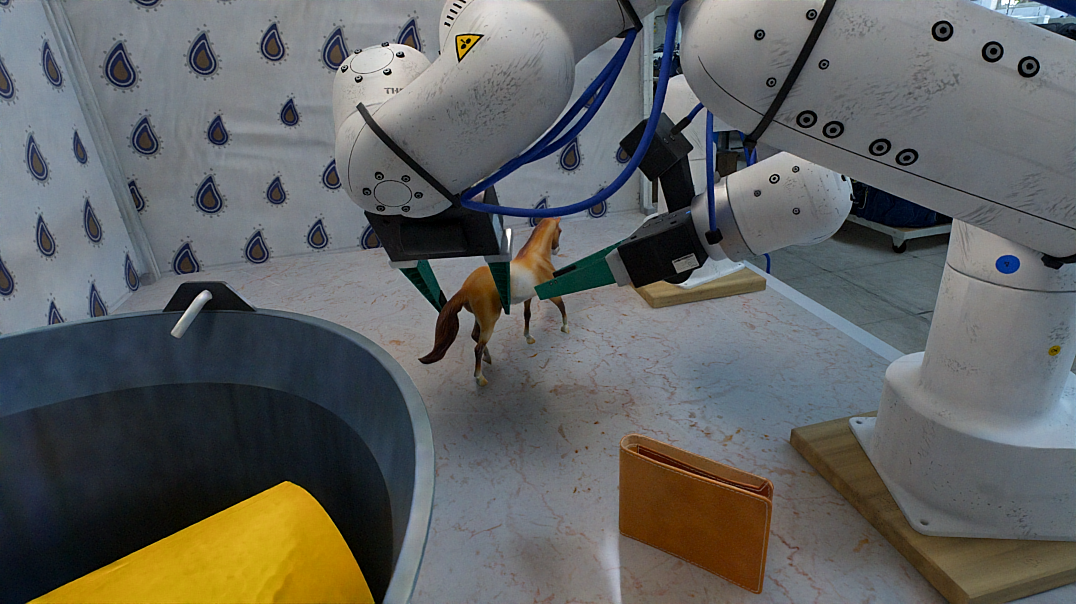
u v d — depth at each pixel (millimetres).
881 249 3312
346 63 382
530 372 658
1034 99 222
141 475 302
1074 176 228
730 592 382
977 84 223
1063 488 366
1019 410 372
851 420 502
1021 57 220
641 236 512
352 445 249
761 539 358
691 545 396
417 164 339
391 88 364
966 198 246
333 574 197
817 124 244
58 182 834
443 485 496
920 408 401
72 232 848
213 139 996
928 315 2541
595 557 415
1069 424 375
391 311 844
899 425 416
